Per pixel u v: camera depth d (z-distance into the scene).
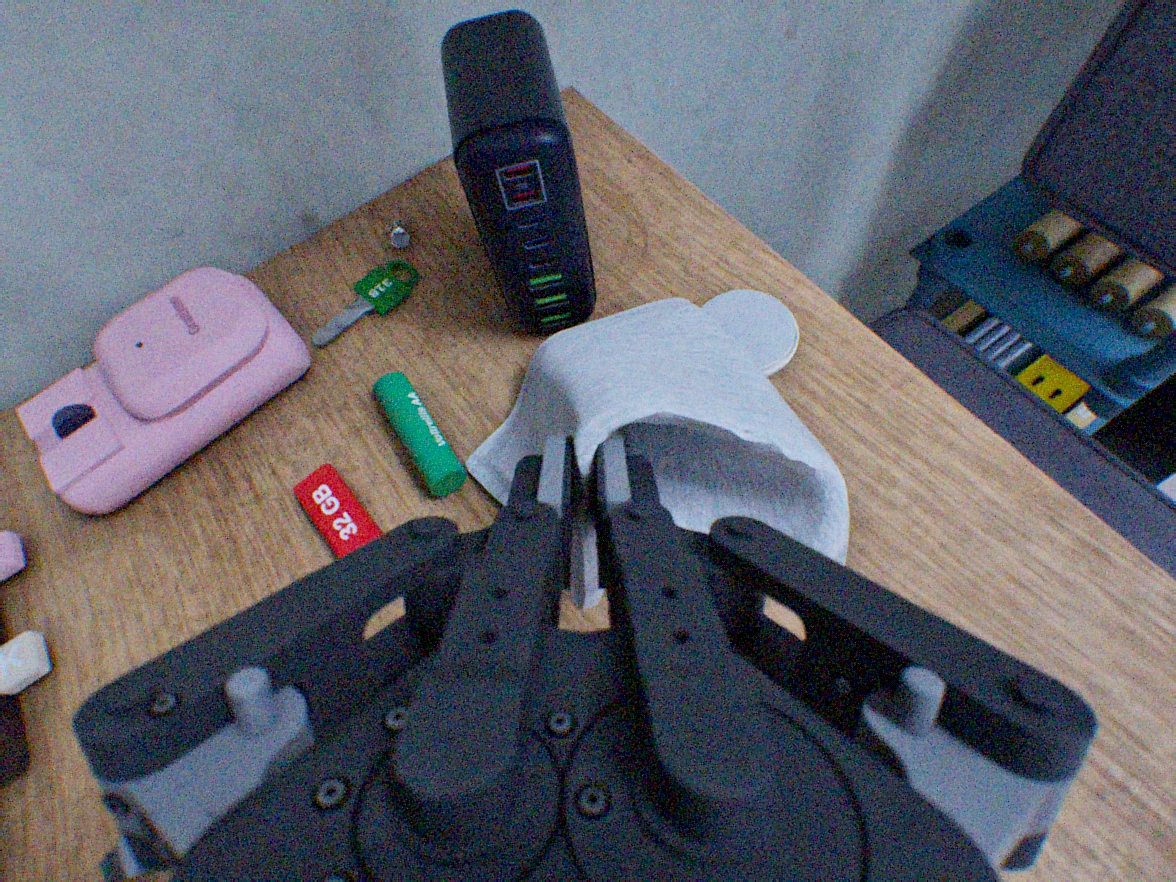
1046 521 0.190
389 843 0.061
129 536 0.227
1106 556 0.183
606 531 0.127
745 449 0.172
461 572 0.110
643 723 0.071
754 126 0.435
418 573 0.104
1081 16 0.611
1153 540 0.439
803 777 0.067
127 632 0.211
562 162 0.172
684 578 0.091
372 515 0.219
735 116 0.416
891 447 0.206
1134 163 0.363
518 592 0.088
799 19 0.384
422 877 0.058
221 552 0.220
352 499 0.215
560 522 0.124
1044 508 0.191
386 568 0.101
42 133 0.211
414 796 0.057
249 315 0.222
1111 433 0.525
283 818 0.063
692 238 0.256
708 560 0.112
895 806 0.064
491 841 0.060
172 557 0.221
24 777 0.194
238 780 0.074
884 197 0.648
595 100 0.338
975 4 0.486
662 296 0.245
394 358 0.248
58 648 0.211
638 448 0.212
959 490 0.197
